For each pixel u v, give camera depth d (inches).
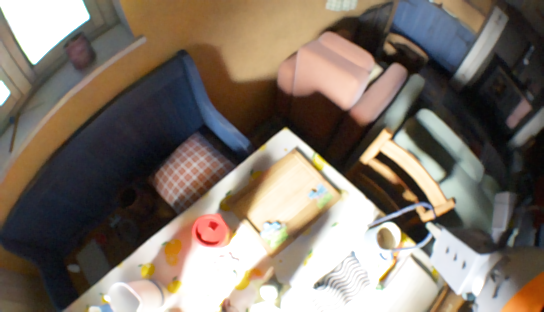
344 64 35.24
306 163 26.51
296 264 20.96
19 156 15.01
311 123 50.72
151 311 14.94
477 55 56.46
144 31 22.07
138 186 37.56
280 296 15.43
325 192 24.65
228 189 25.27
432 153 28.26
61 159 20.97
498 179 27.73
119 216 34.31
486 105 61.33
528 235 35.86
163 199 36.54
